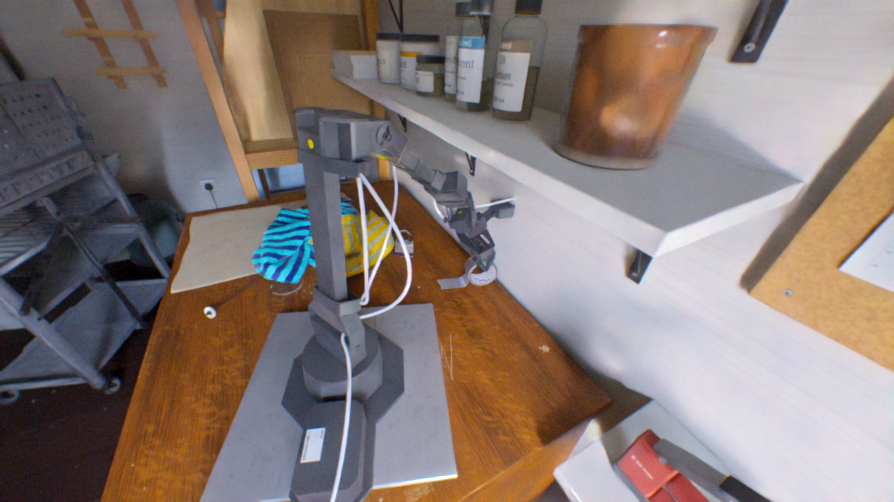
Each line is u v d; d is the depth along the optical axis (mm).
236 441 470
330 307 439
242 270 813
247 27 1069
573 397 553
